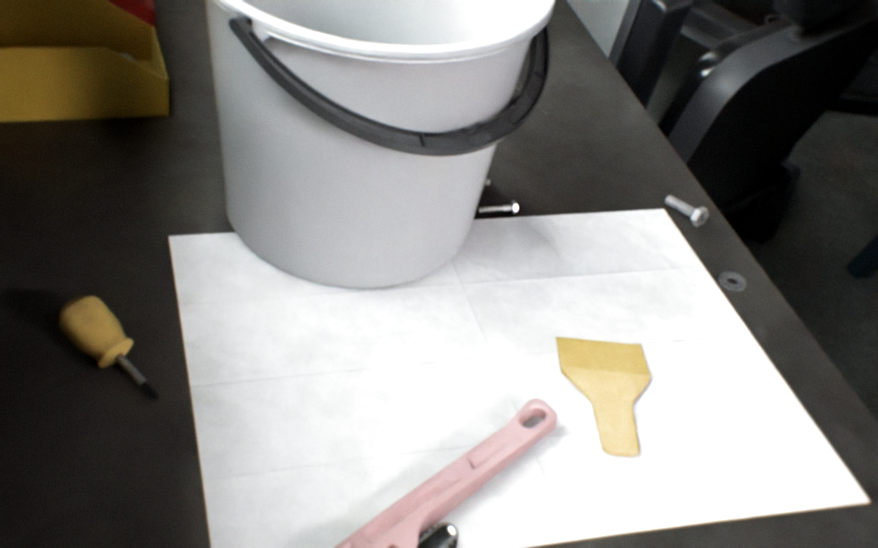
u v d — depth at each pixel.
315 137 0.834
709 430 0.875
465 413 0.850
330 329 0.901
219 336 0.877
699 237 1.077
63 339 0.854
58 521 0.731
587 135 1.194
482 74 0.828
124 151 1.051
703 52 3.397
